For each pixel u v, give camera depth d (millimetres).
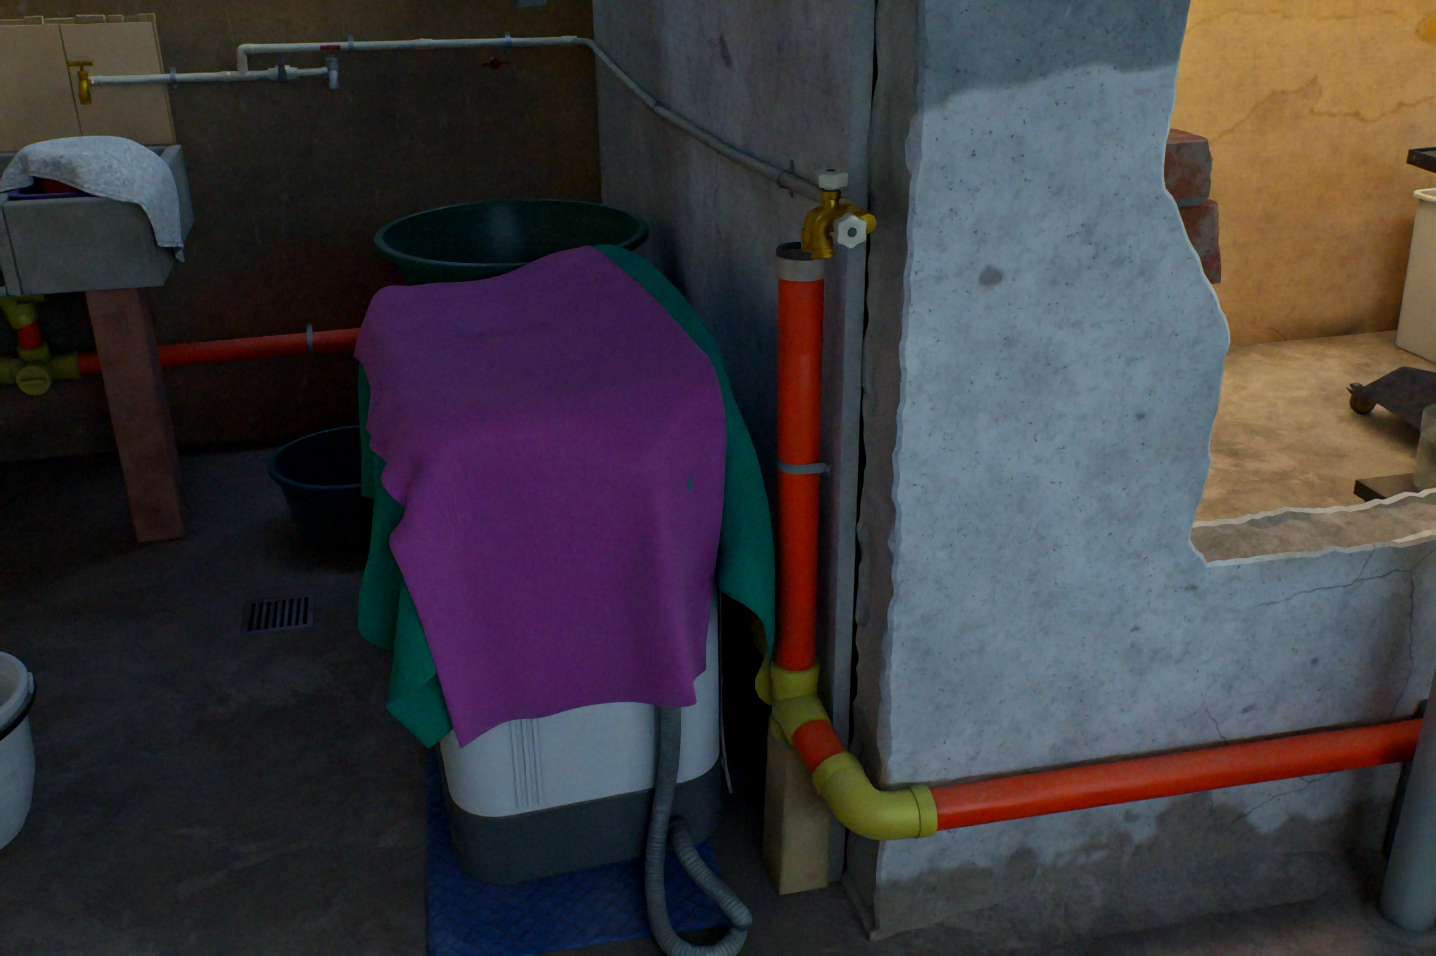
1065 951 2014
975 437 1723
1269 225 4320
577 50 3636
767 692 2058
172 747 2513
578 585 1870
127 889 2166
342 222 3680
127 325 3062
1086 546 1830
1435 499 2089
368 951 2034
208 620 2934
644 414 1816
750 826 2282
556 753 2029
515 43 3561
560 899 2122
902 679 1852
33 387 3526
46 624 2929
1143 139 1609
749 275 2245
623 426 1803
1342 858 2172
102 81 3379
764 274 2149
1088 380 1726
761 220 2133
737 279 2330
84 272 2977
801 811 2067
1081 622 1880
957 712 1896
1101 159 1608
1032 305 1665
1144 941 2031
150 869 2208
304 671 2742
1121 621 1895
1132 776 1931
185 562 3181
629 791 2095
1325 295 4472
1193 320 1725
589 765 2054
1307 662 2003
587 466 1796
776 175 1932
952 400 1694
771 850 2153
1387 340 4497
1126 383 1740
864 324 2100
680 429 1818
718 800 2195
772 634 1976
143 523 3254
